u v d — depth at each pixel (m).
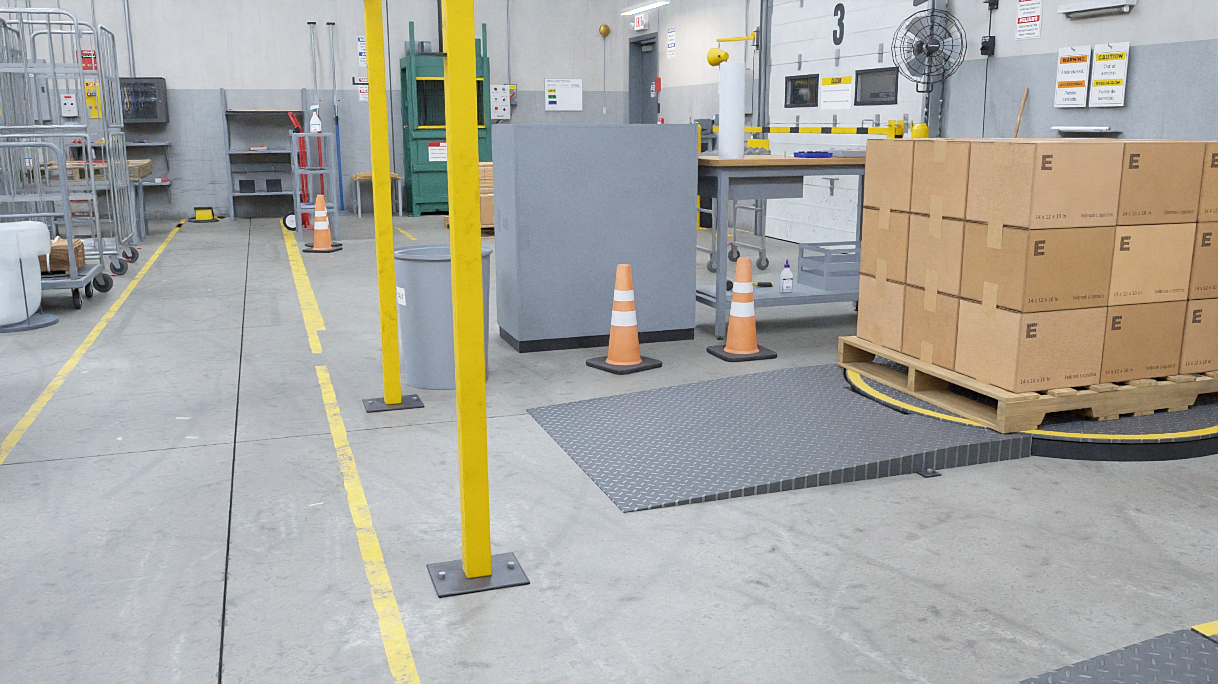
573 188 4.675
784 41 8.978
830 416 3.502
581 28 12.850
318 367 4.490
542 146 4.585
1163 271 3.384
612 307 4.865
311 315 5.722
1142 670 1.855
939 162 3.548
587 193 4.703
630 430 3.487
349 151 12.223
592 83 13.048
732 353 4.644
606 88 13.124
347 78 12.039
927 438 3.223
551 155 4.608
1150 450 3.195
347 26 11.916
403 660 2.027
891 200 3.837
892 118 7.540
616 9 12.948
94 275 6.177
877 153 3.899
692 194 4.880
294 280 7.020
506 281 4.883
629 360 4.434
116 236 7.231
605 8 12.898
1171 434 3.231
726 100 4.780
